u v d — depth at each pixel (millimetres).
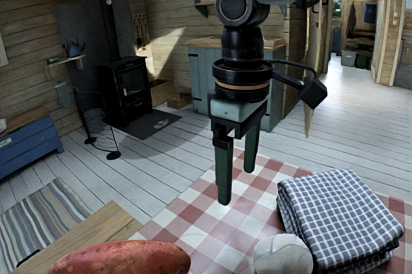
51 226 1211
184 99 2776
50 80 2082
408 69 4406
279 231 335
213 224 362
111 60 2316
